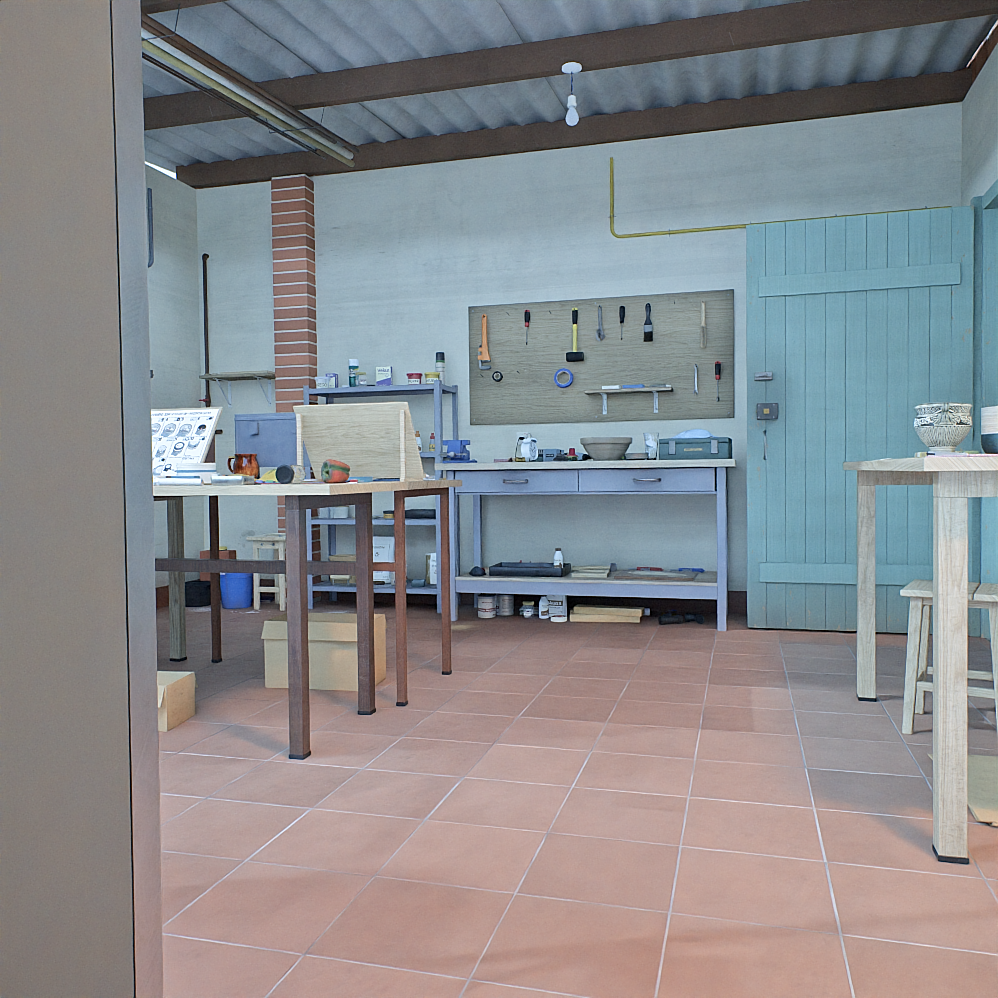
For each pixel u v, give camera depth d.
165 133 5.256
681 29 3.834
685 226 5.050
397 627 3.117
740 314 4.983
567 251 5.239
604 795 2.245
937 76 4.607
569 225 5.231
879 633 4.385
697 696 3.208
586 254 5.208
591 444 4.707
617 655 3.932
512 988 1.415
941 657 1.841
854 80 4.790
